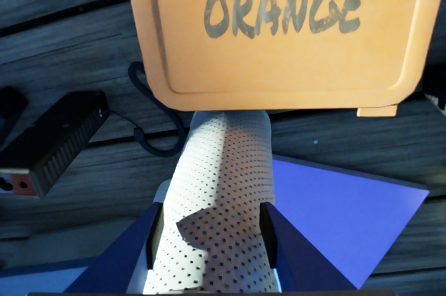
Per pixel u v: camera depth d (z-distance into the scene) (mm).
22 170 199
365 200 333
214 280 124
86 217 397
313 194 334
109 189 367
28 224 414
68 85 298
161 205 145
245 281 128
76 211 392
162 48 203
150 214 136
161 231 142
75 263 330
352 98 210
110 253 108
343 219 350
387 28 185
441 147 302
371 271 395
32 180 202
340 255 383
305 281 96
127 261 104
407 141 302
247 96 215
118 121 315
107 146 335
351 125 297
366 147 309
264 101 216
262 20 189
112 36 269
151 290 127
